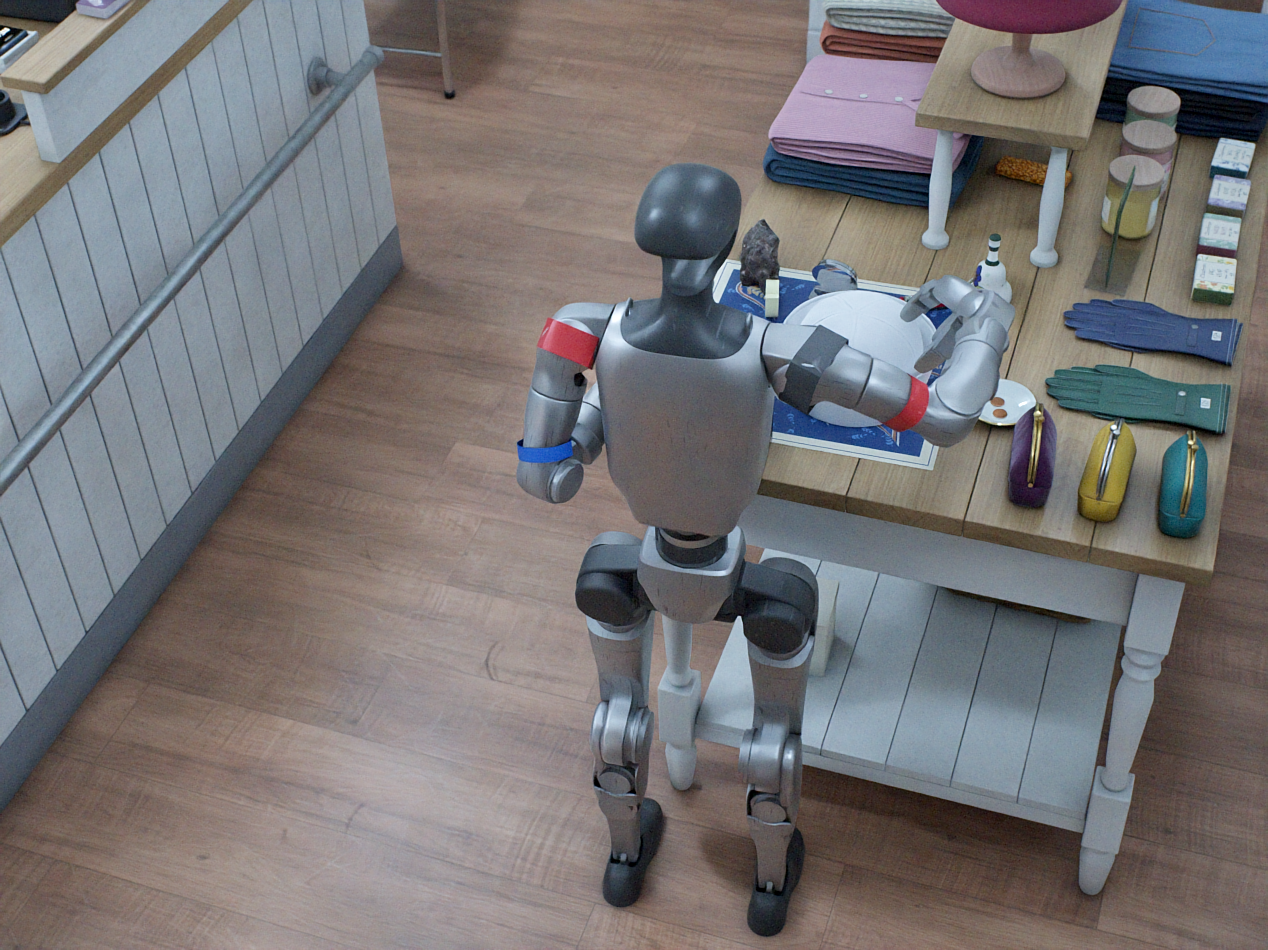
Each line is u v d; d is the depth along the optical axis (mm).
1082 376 2530
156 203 3106
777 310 2639
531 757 3063
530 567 3402
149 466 3259
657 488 2206
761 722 2581
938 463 2420
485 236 4221
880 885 2849
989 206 2867
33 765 3077
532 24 4975
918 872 2865
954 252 2778
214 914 2850
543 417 2166
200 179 3228
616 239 4194
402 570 3408
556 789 3011
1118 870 2855
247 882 2893
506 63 4820
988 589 2472
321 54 3573
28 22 3138
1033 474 2308
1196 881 2835
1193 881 2835
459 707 3151
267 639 3287
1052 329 2627
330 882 2888
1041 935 2772
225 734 3124
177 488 3364
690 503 2211
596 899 2847
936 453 2434
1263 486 3501
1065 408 2495
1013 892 2831
